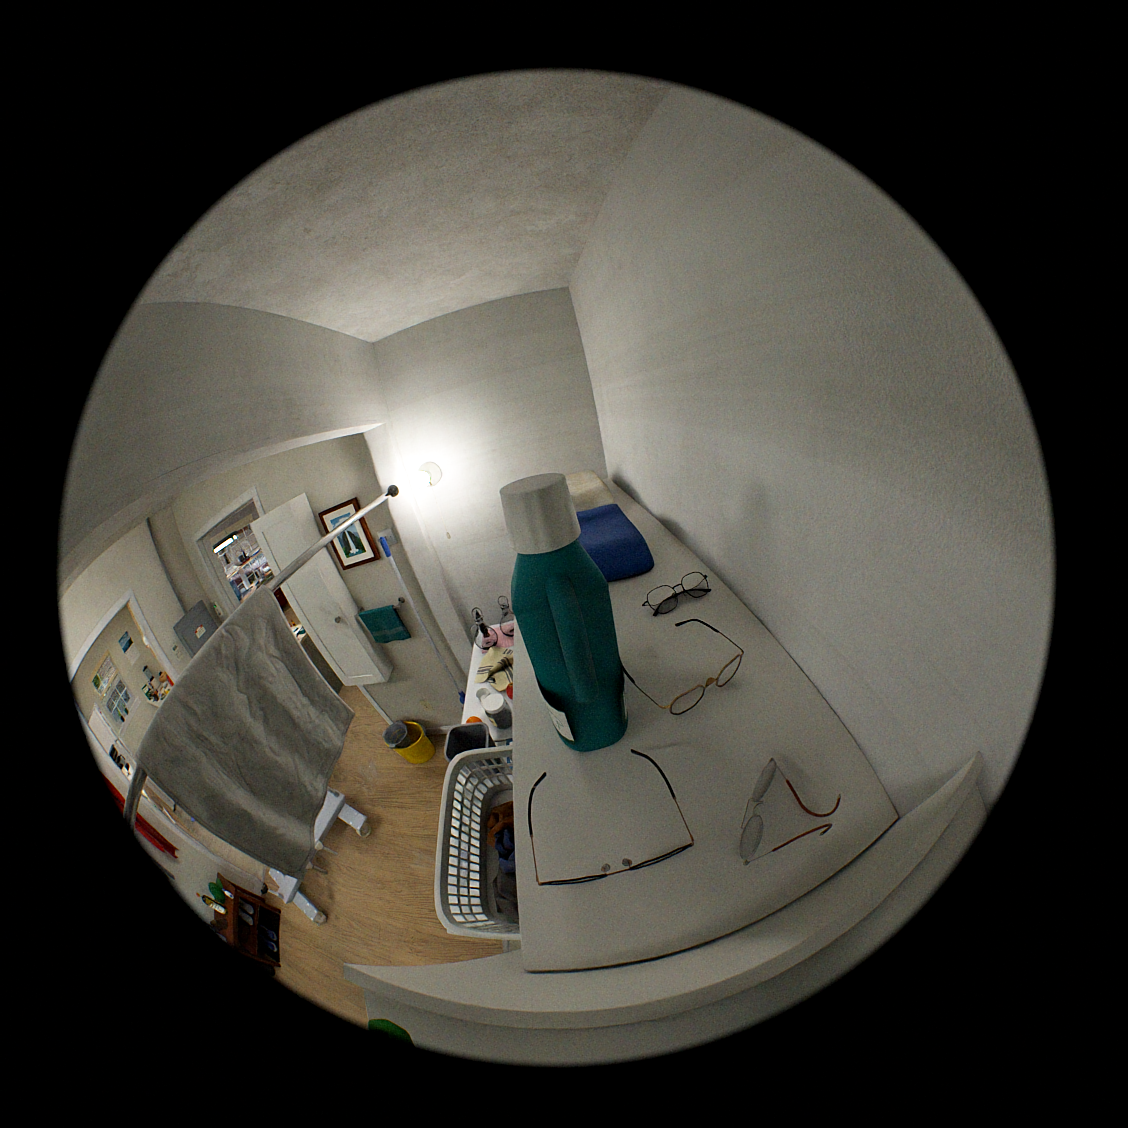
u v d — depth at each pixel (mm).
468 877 474
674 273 333
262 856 178
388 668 1686
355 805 1511
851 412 173
